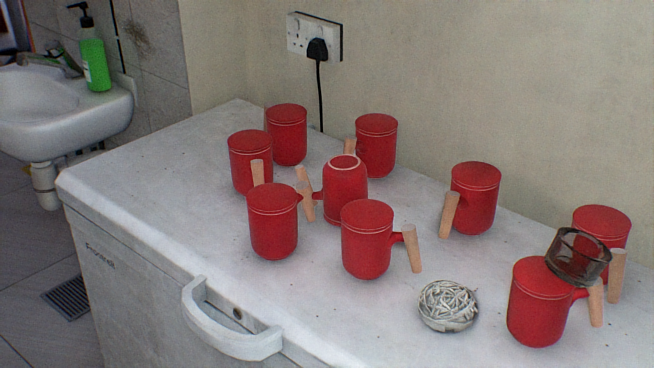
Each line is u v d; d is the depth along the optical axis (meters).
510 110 1.336
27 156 1.811
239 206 1.360
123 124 1.938
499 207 1.348
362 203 1.146
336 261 1.208
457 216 1.248
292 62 1.710
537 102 1.290
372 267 1.134
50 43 1.917
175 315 1.340
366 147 1.396
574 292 1.000
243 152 1.317
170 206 1.362
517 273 0.991
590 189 1.287
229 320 1.187
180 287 1.267
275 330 1.083
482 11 1.292
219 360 1.285
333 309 1.103
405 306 1.108
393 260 1.209
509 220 1.310
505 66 1.305
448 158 1.490
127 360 1.628
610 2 1.128
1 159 3.259
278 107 1.465
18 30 4.209
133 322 1.505
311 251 1.233
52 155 1.826
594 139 1.242
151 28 1.722
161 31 1.697
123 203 1.373
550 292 0.957
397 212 1.336
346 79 1.605
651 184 1.203
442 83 1.421
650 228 1.238
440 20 1.364
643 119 1.167
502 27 1.277
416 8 1.391
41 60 1.895
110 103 1.849
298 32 1.601
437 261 1.205
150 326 1.448
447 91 1.421
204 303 1.226
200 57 1.715
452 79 1.400
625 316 1.085
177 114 1.802
